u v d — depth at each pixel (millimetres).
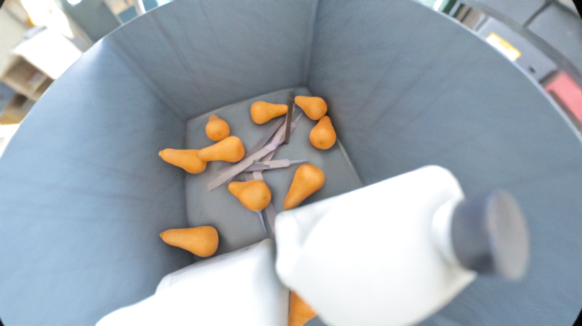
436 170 78
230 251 254
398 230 62
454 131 113
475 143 93
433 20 86
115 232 130
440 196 65
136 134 218
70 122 95
